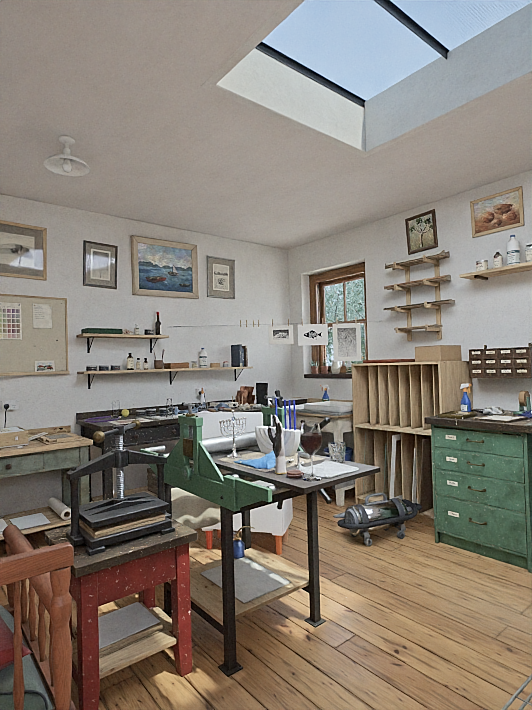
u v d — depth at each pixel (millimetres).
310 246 5196
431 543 3160
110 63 2070
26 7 1741
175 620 1880
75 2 1723
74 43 1938
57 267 3793
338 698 1723
